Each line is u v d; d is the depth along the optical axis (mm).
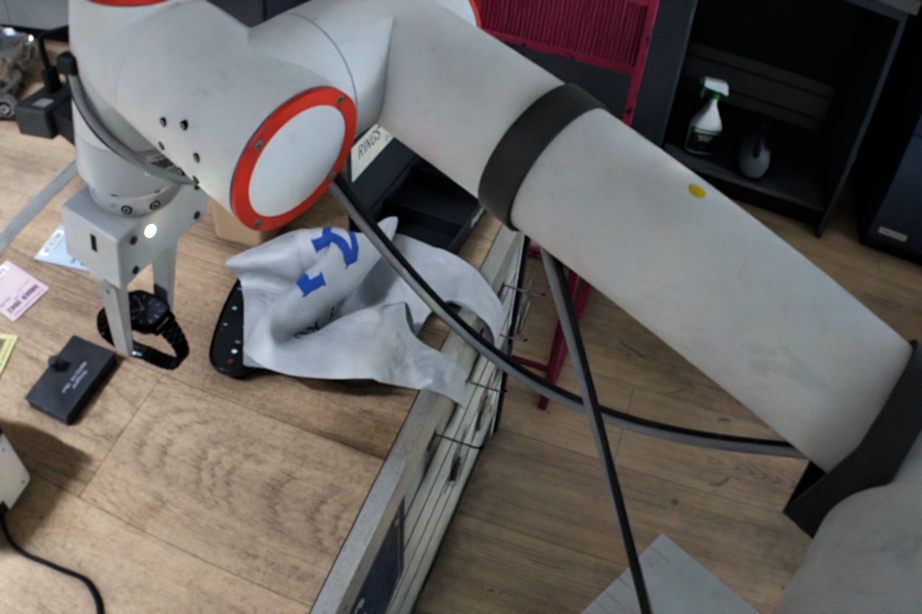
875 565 266
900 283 2328
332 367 841
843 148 2303
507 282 1394
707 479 1801
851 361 332
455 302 971
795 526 1719
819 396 337
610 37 1717
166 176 433
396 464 830
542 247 441
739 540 1692
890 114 2322
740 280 348
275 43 367
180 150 363
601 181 368
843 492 320
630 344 2072
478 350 542
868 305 2245
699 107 2722
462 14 435
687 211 359
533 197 383
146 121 371
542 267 2245
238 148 341
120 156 425
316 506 788
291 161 371
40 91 492
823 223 2393
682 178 370
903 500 287
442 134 399
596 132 376
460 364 970
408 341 894
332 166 404
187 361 900
